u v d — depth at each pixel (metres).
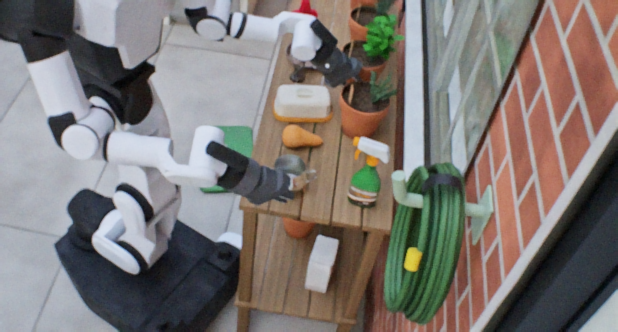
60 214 2.498
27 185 2.577
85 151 1.251
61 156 2.710
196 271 2.177
